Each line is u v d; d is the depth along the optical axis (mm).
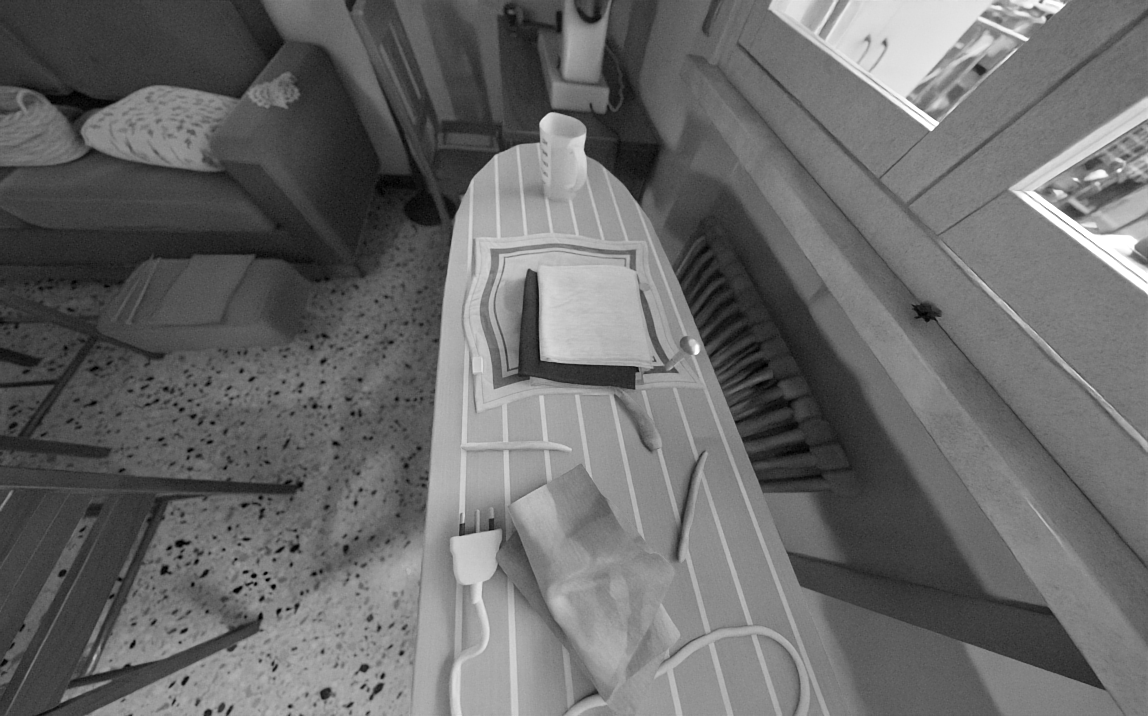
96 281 1175
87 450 873
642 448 303
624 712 203
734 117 515
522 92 852
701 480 296
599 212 479
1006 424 269
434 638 214
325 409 1072
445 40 1198
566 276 376
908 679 366
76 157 874
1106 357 229
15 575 457
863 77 377
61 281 1155
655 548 261
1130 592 210
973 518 387
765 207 671
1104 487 234
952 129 299
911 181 333
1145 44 206
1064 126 238
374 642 807
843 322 526
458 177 1110
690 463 303
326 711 737
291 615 808
